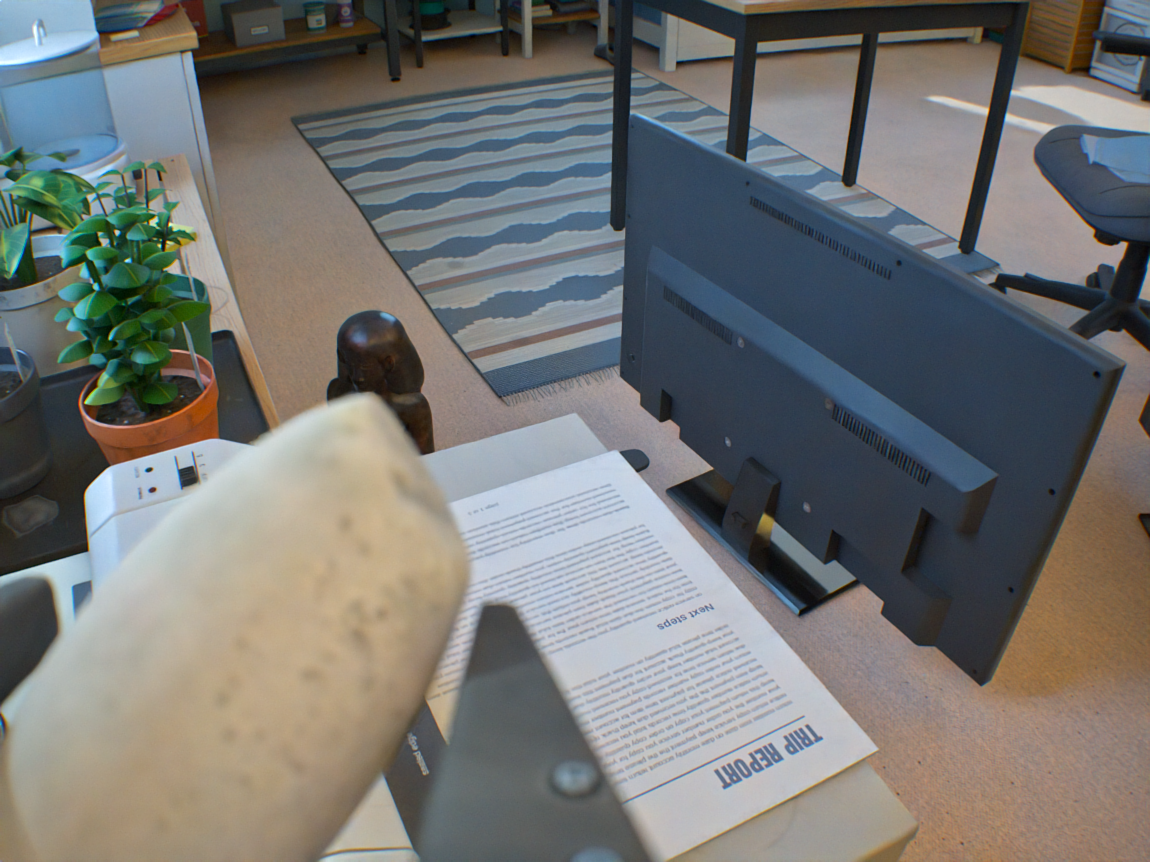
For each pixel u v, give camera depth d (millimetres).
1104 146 1910
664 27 3871
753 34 1831
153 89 1443
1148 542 1587
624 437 1859
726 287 1506
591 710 479
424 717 438
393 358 1332
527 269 2430
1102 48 1978
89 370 917
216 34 3898
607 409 1935
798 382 1384
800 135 3311
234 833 75
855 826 423
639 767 451
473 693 76
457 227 2647
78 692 76
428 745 425
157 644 76
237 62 3654
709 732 467
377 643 80
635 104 3570
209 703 74
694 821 426
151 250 708
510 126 3359
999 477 1131
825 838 418
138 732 74
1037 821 1158
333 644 78
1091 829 1140
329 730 78
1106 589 1498
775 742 461
